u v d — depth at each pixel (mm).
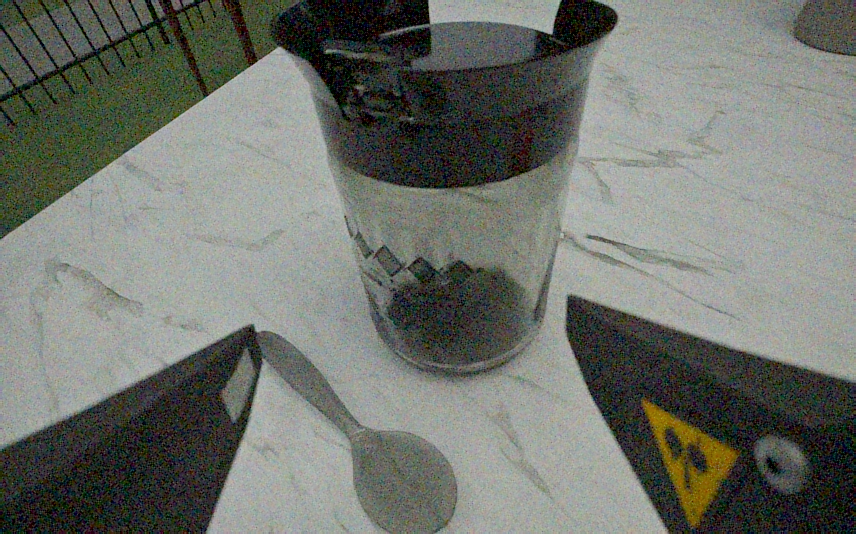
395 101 122
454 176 131
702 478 64
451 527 181
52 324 273
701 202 300
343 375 232
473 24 184
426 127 120
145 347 255
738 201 297
